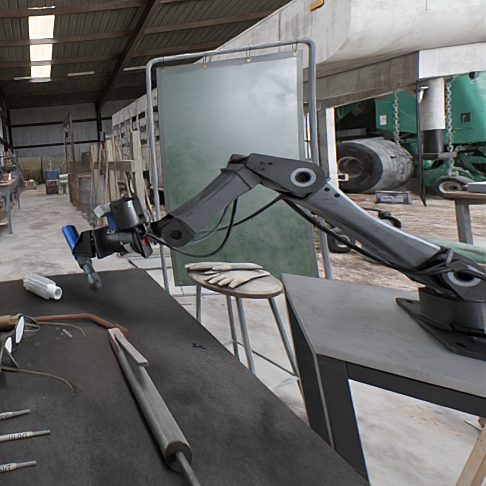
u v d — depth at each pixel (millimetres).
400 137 6527
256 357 1769
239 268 1419
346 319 654
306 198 618
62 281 919
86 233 732
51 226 5259
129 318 697
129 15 10971
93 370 547
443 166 5900
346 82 3371
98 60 13153
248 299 2379
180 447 390
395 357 551
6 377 550
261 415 461
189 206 659
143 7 10162
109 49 12896
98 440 429
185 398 486
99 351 594
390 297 740
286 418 458
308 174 606
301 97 1866
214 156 1853
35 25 10922
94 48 12679
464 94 5498
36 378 540
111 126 18115
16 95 16053
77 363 566
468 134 5487
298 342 846
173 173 1843
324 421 840
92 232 718
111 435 435
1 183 5130
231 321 1573
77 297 810
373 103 8221
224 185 635
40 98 17095
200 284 1373
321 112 4875
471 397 506
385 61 3142
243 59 1846
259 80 1854
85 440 430
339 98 4480
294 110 1867
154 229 714
